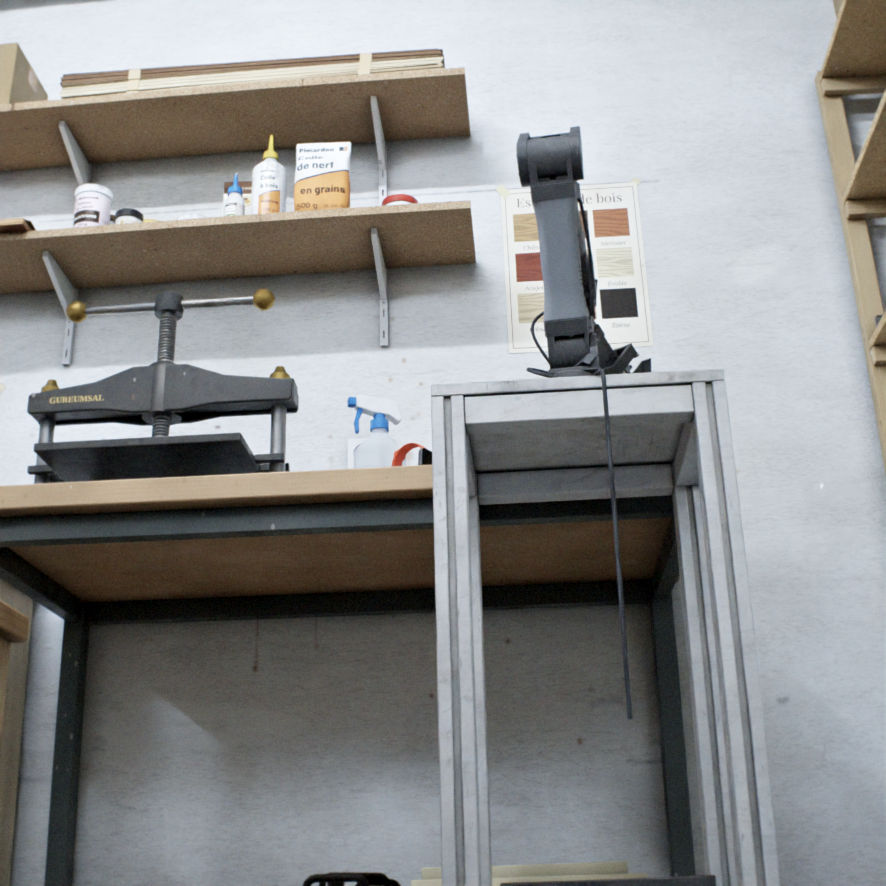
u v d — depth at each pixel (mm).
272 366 2591
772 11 2829
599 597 2285
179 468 2152
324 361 2585
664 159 2700
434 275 2639
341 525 1830
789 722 2233
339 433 2522
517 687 2300
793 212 2625
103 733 2333
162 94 2594
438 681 1367
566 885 1331
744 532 2373
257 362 2598
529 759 2250
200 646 2381
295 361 2591
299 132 2724
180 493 1832
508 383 1493
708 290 2572
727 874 1519
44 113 2630
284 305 2643
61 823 2207
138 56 2934
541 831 2200
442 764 1333
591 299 1710
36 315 2688
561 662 2311
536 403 1482
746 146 2696
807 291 2552
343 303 2633
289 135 2733
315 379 2572
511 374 2538
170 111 2639
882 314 2399
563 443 1650
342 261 2608
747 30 2814
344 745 2287
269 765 2285
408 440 2503
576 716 2271
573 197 1644
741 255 2596
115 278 2651
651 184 2679
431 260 2612
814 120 2708
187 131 2709
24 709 2363
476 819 1309
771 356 2505
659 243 2623
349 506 1840
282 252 2567
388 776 2260
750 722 1318
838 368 2483
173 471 2166
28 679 2384
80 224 2519
